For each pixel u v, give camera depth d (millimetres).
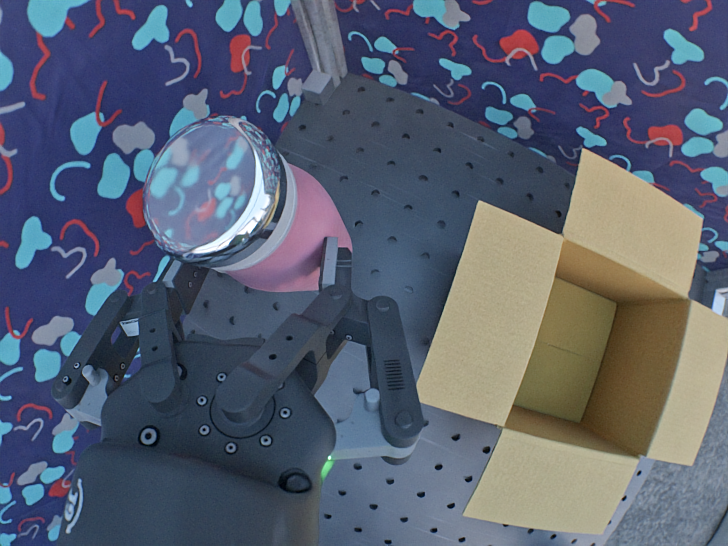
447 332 295
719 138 227
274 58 390
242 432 91
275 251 130
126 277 333
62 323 255
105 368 111
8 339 188
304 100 522
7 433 193
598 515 271
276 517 64
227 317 491
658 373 308
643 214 297
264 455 86
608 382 407
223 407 88
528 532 429
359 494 451
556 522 275
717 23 126
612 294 421
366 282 484
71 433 300
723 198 289
